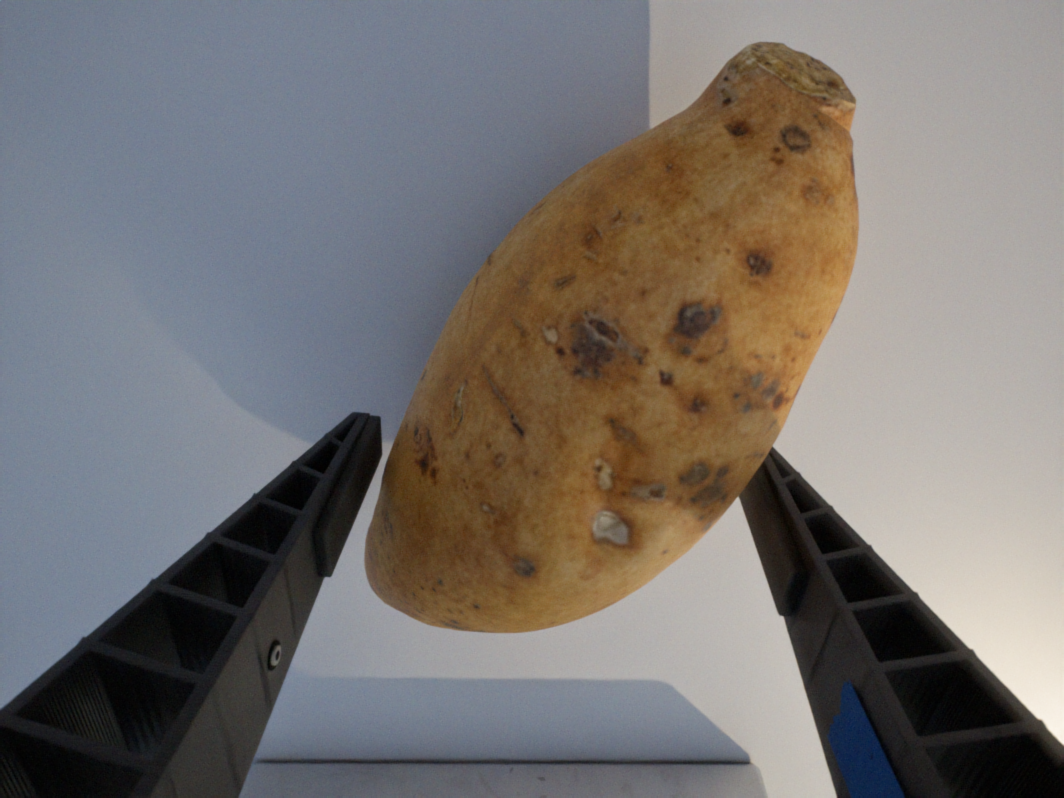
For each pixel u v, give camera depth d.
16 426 0.145
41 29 0.109
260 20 0.108
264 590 0.082
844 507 0.156
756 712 0.191
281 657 0.089
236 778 0.077
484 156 0.118
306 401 0.142
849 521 0.158
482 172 0.120
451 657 0.180
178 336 0.135
